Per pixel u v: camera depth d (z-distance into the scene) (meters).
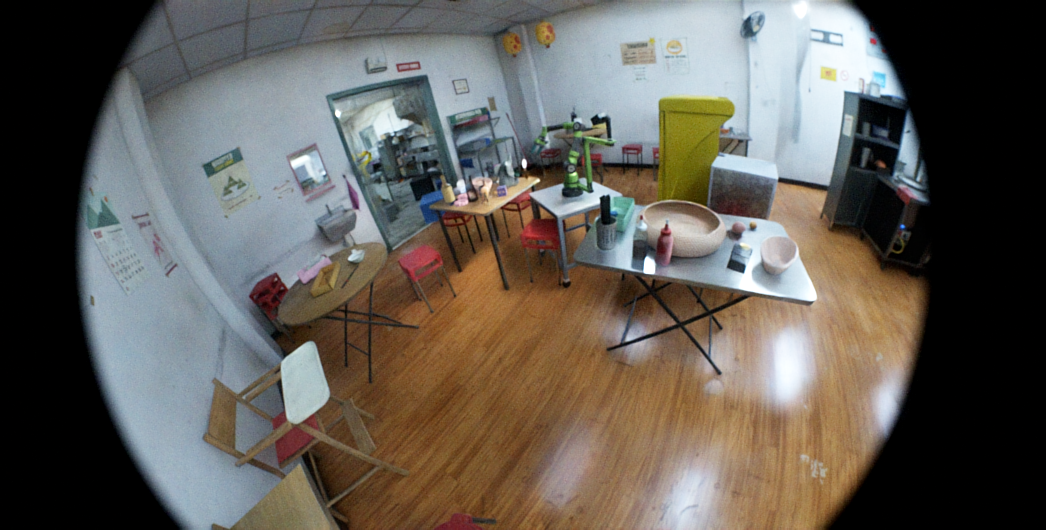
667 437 0.894
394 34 2.638
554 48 3.672
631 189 3.351
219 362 0.882
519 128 5.052
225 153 1.526
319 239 2.533
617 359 1.362
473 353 1.658
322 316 1.127
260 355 1.538
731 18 1.860
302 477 0.416
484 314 1.965
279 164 2.017
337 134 2.469
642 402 1.093
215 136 1.399
